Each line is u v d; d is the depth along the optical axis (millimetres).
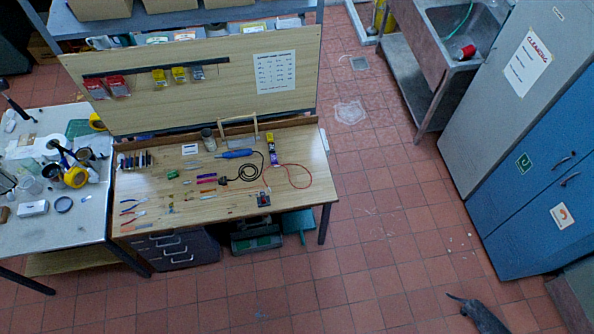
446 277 2596
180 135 2124
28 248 1844
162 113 2024
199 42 1683
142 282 2554
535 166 2027
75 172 2009
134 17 1605
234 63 1825
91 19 1584
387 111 3361
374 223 2799
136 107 1950
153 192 2013
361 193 2929
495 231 2476
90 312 2450
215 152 2151
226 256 2655
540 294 2544
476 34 2878
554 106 1838
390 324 2434
